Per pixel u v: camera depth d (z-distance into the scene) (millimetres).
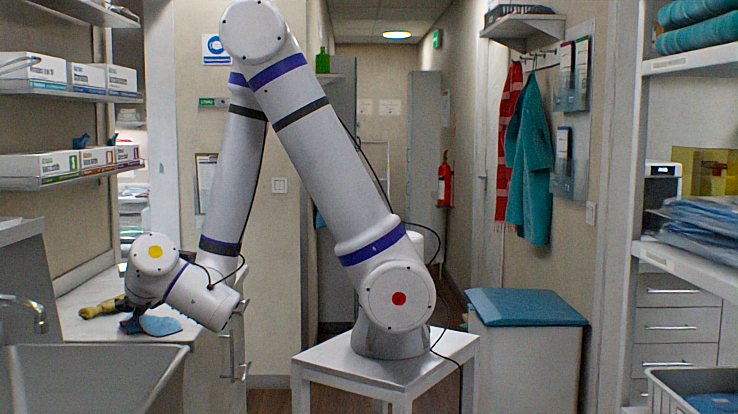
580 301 2455
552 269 2802
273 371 3459
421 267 1333
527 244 3205
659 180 2702
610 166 2163
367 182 1352
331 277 4306
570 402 2358
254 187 1520
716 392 1274
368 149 8773
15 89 1488
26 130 1750
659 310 2471
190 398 1598
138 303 1456
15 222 1386
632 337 1272
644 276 2451
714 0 947
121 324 1631
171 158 3275
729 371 1271
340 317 4345
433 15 6282
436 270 6269
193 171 3304
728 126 2965
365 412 3194
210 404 1825
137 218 4612
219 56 3226
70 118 2029
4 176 1517
